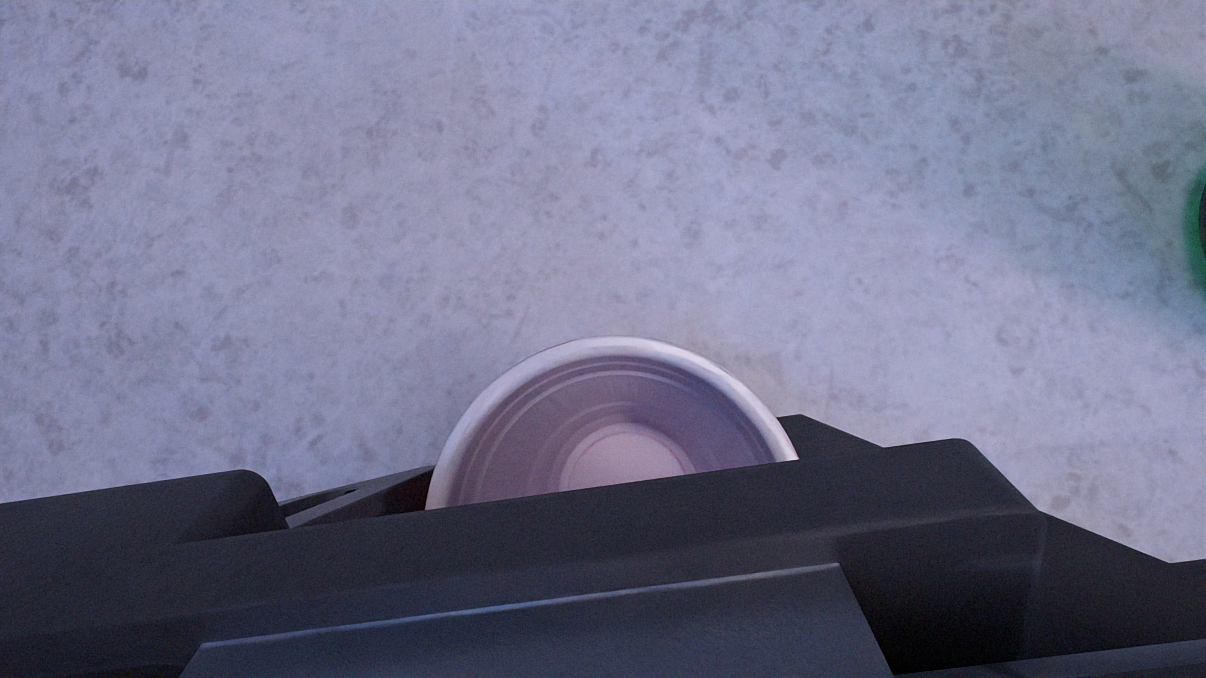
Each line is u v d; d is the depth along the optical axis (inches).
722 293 5.31
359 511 2.65
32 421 5.54
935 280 5.21
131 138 5.97
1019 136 5.37
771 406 5.12
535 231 5.53
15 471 5.47
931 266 5.23
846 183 5.41
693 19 5.78
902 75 5.55
